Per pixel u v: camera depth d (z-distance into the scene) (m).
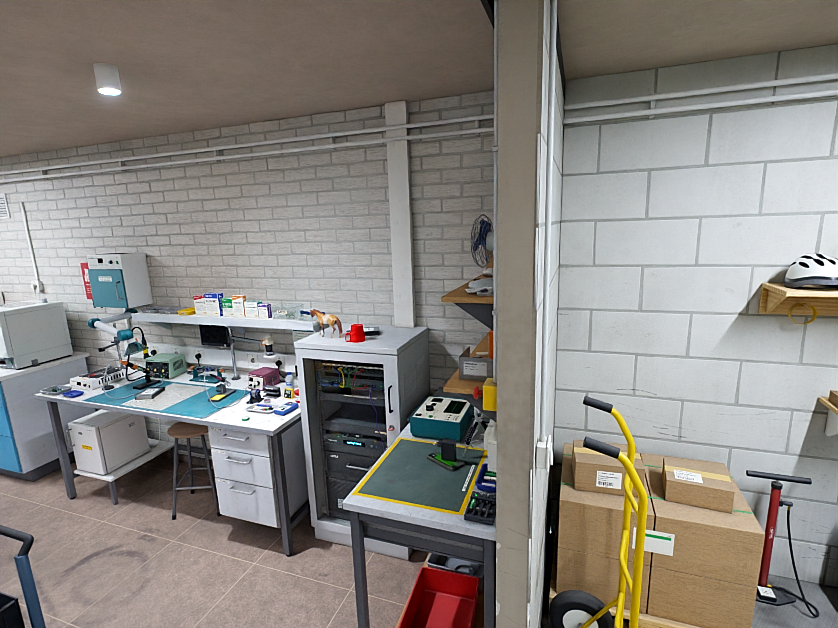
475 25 1.506
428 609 1.950
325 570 2.425
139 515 2.956
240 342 3.169
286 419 2.440
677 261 2.137
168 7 1.312
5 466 3.370
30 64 1.706
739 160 1.974
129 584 2.377
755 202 1.986
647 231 2.154
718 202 2.032
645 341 2.259
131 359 3.598
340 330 2.405
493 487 1.615
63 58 1.660
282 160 2.753
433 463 1.843
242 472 2.485
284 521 2.485
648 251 2.170
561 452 2.530
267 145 2.770
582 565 1.983
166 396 2.834
